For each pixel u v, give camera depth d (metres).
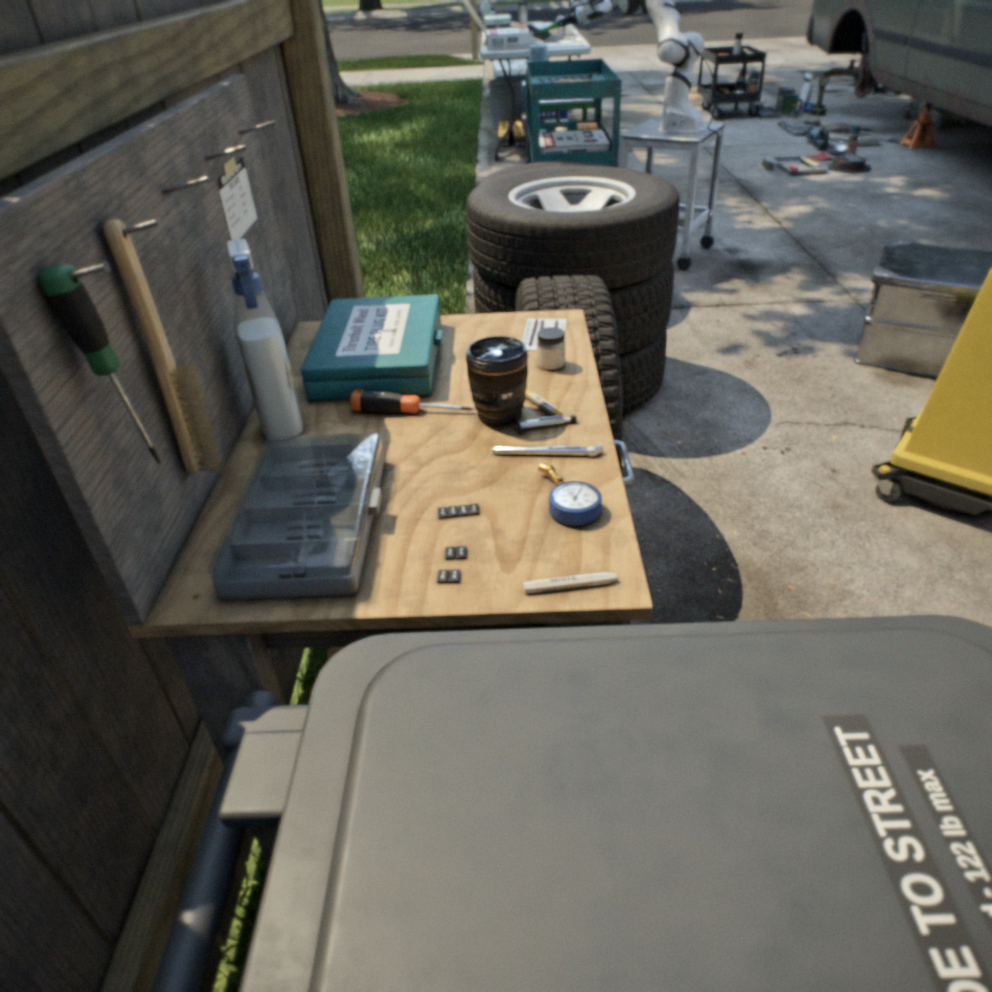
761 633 0.578
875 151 5.478
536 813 0.464
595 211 2.237
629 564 0.817
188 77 1.152
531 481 0.948
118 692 0.960
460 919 0.416
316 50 1.786
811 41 6.380
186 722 1.152
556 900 0.422
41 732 0.806
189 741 1.164
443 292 3.537
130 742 0.985
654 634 0.609
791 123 6.173
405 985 0.391
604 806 0.466
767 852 0.438
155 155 0.839
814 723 0.507
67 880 0.842
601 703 0.528
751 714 0.515
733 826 0.452
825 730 0.503
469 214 2.409
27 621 0.798
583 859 0.440
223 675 0.852
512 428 1.051
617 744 0.501
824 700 0.522
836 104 6.919
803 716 0.512
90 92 0.874
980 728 0.499
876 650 0.556
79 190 0.686
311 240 2.006
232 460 1.017
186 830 1.049
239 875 1.337
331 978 0.395
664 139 3.451
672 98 3.468
